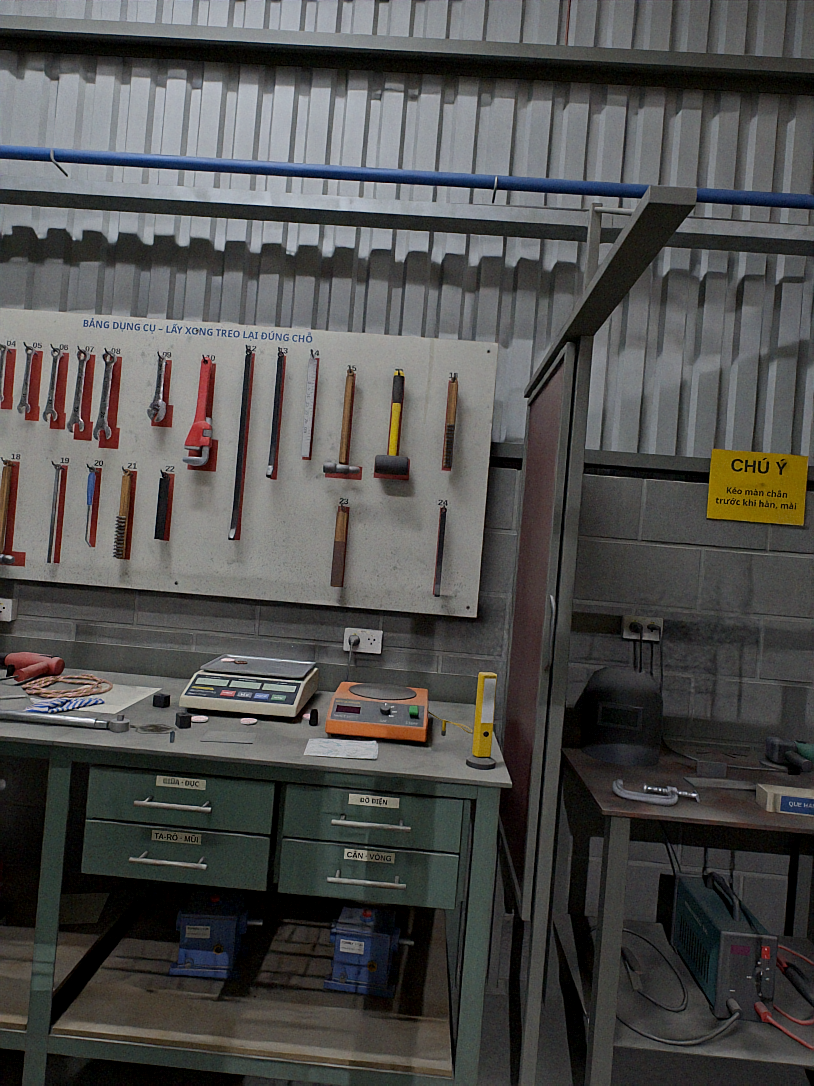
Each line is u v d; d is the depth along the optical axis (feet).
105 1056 4.750
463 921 6.854
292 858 4.713
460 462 6.700
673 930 6.122
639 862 6.813
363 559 6.723
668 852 6.794
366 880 4.574
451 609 6.688
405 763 4.806
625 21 7.231
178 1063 4.732
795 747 6.019
